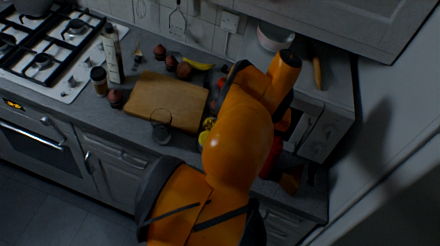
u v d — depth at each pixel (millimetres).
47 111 1072
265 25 1050
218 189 381
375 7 724
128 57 1274
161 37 1397
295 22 818
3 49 1171
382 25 743
